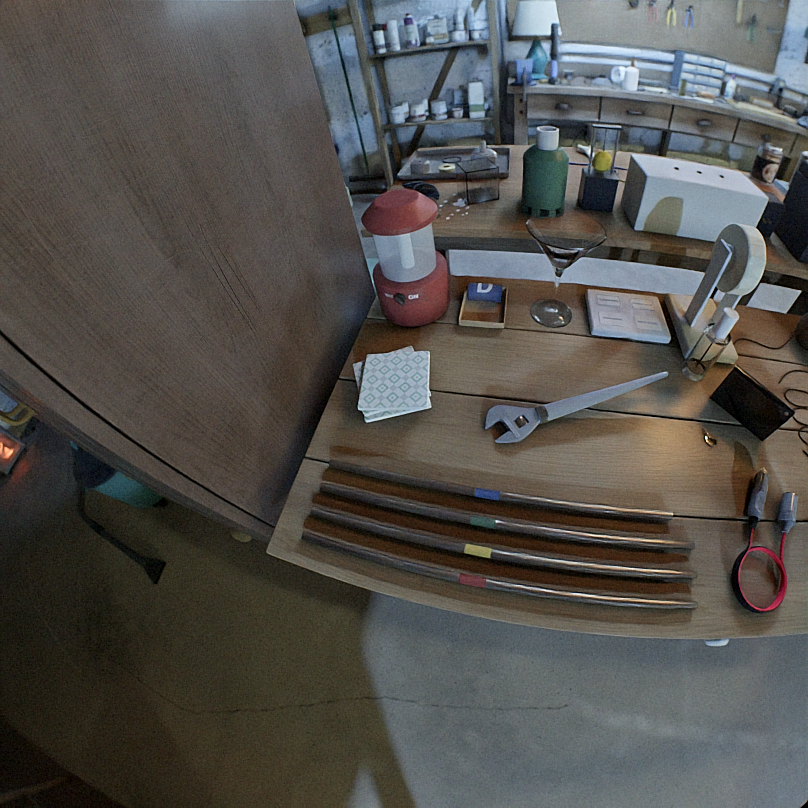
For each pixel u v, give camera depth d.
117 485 1.057
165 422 0.294
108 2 0.142
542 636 0.830
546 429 0.441
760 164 0.617
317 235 0.519
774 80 1.195
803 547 0.253
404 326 0.610
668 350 0.478
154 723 0.740
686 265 0.582
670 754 0.511
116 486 1.057
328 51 2.031
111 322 0.231
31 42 0.108
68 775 0.540
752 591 0.250
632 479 0.373
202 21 0.229
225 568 1.108
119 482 1.057
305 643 0.919
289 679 0.848
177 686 0.833
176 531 1.224
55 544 1.229
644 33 1.376
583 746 0.602
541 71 1.624
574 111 1.559
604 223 0.591
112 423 0.239
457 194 0.748
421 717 0.741
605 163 0.550
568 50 1.662
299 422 0.534
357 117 2.444
